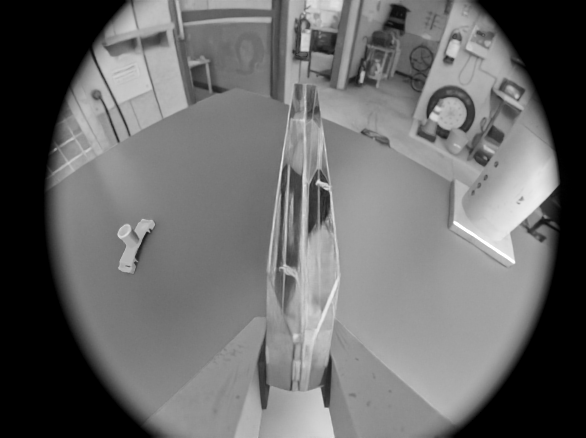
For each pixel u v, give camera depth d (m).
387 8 3.436
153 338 0.134
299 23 1.500
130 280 0.162
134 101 0.838
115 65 0.655
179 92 1.057
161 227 0.207
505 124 1.968
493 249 0.213
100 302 0.140
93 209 0.208
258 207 0.241
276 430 0.107
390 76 4.594
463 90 1.955
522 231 0.261
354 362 0.051
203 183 0.258
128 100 0.806
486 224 0.218
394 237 0.230
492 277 0.199
